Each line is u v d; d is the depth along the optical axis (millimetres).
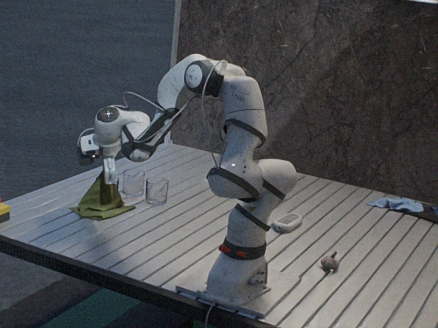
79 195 2689
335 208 2807
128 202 2665
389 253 2433
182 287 2030
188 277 2092
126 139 2276
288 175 1984
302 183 3064
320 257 2362
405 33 2844
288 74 3113
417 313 2041
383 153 3003
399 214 2805
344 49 2973
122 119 2280
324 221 2660
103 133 2288
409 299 2117
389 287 2181
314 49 3032
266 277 2065
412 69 2865
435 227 2705
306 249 2412
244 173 1926
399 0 2824
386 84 2927
